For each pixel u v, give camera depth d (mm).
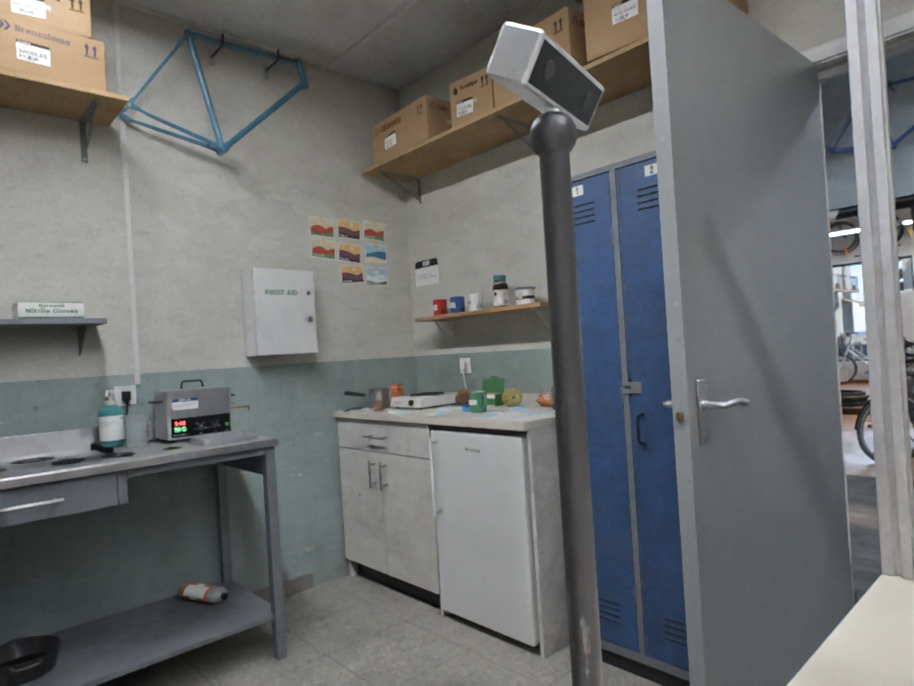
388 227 3578
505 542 2365
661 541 2015
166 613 2470
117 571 2534
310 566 3134
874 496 4166
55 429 2409
